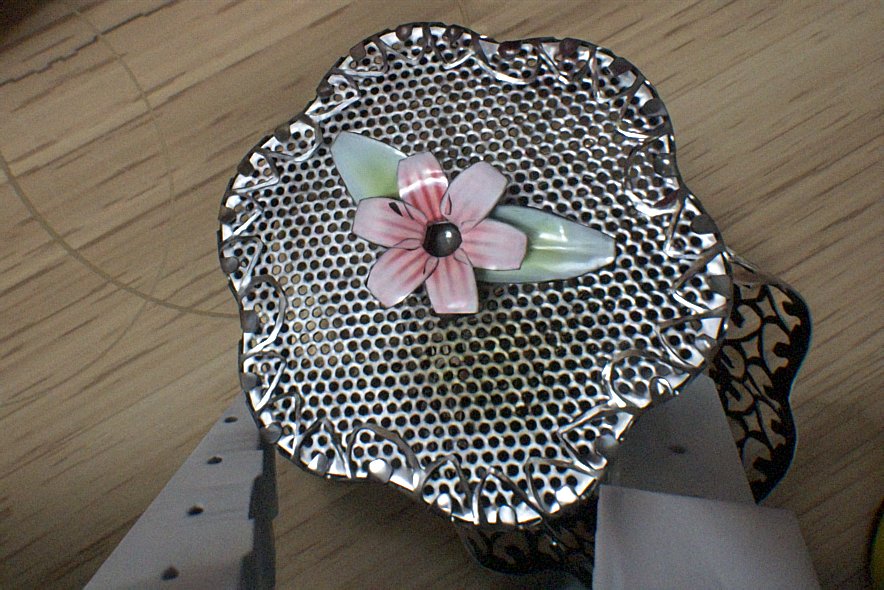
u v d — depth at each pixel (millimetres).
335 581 148
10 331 116
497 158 96
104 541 131
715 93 139
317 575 146
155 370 125
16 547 127
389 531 148
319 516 142
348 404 91
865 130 151
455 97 125
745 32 137
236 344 127
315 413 92
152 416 127
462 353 90
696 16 133
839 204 155
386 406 90
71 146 111
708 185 145
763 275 112
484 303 91
